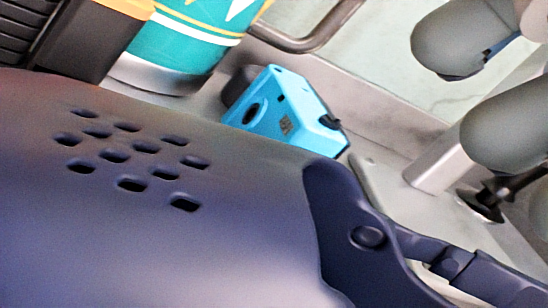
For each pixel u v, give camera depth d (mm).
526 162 135
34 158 150
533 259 514
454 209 490
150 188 146
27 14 282
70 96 183
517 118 131
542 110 128
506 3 139
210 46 388
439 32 146
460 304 347
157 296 138
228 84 451
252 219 143
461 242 422
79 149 153
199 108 413
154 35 365
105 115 172
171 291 137
